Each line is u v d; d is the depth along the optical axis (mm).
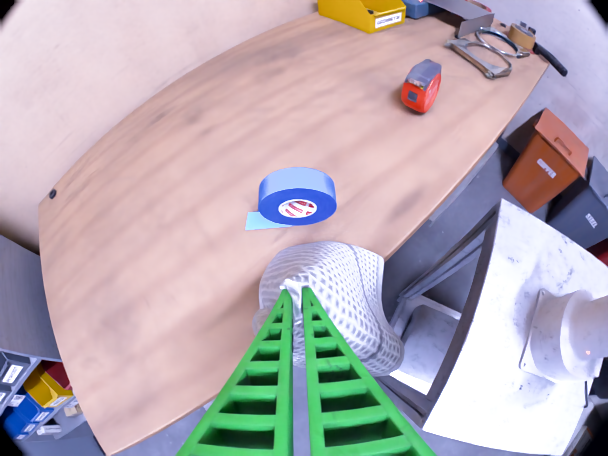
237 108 462
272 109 448
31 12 178
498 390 248
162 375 279
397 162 371
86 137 499
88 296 336
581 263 290
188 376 277
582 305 199
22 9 152
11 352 221
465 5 534
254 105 459
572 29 483
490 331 287
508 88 430
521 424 211
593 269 278
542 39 685
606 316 136
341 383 62
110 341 302
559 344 196
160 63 515
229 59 554
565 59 638
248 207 367
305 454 873
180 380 275
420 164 365
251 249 340
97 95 452
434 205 336
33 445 402
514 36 514
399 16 542
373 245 323
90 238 384
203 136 442
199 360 285
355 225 337
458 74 454
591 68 521
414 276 1165
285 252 303
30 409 383
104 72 426
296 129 419
